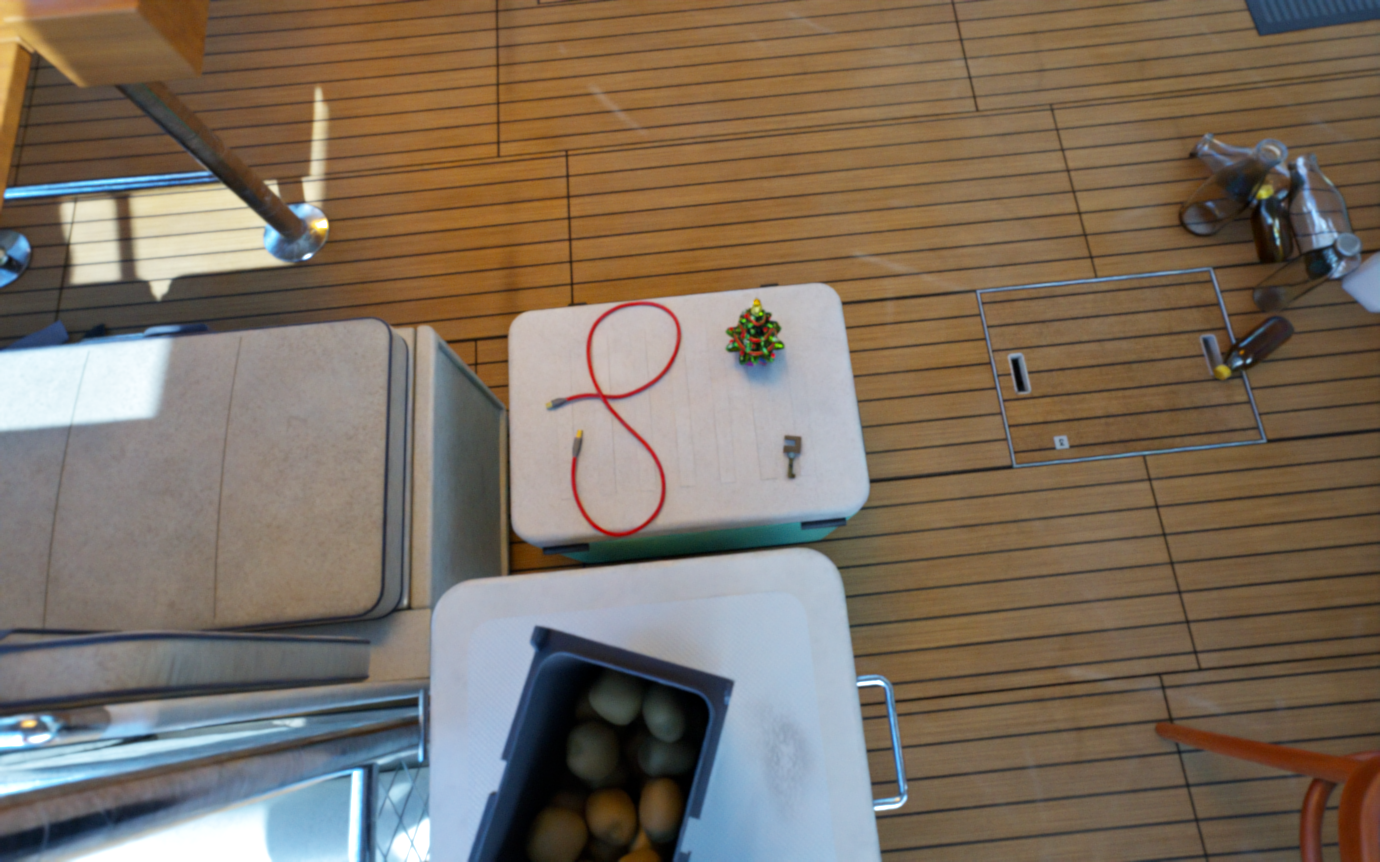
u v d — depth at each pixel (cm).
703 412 107.7
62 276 157.8
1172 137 161.2
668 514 103.7
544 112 166.8
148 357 100.7
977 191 158.5
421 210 160.3
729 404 108.0
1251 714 128.2
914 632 133.3
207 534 92.9
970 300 151.4
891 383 146.7
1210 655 131.0
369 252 157.7
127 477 95.0
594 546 112.5
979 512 139.2
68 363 100.7
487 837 49.0
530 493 105.0
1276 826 123.3
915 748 127.9
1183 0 171.3
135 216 161.5
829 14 172.7
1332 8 168.9
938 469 141.6
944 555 137.1
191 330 105.3
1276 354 146.6
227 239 159.4
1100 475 140.6
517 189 161.2
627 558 135.2
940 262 154.0
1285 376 145.3
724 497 104.2
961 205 157.6
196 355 100.6
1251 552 135.9
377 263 156.9
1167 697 129.3
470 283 155.1
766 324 100.6
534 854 57.1
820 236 156.3
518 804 54.9
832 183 159.8
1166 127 161.9
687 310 112.4
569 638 53.3
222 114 168.6
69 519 93.7
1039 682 130.4
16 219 161.8
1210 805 124.3
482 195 161.0
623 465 105.8
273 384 98.6
